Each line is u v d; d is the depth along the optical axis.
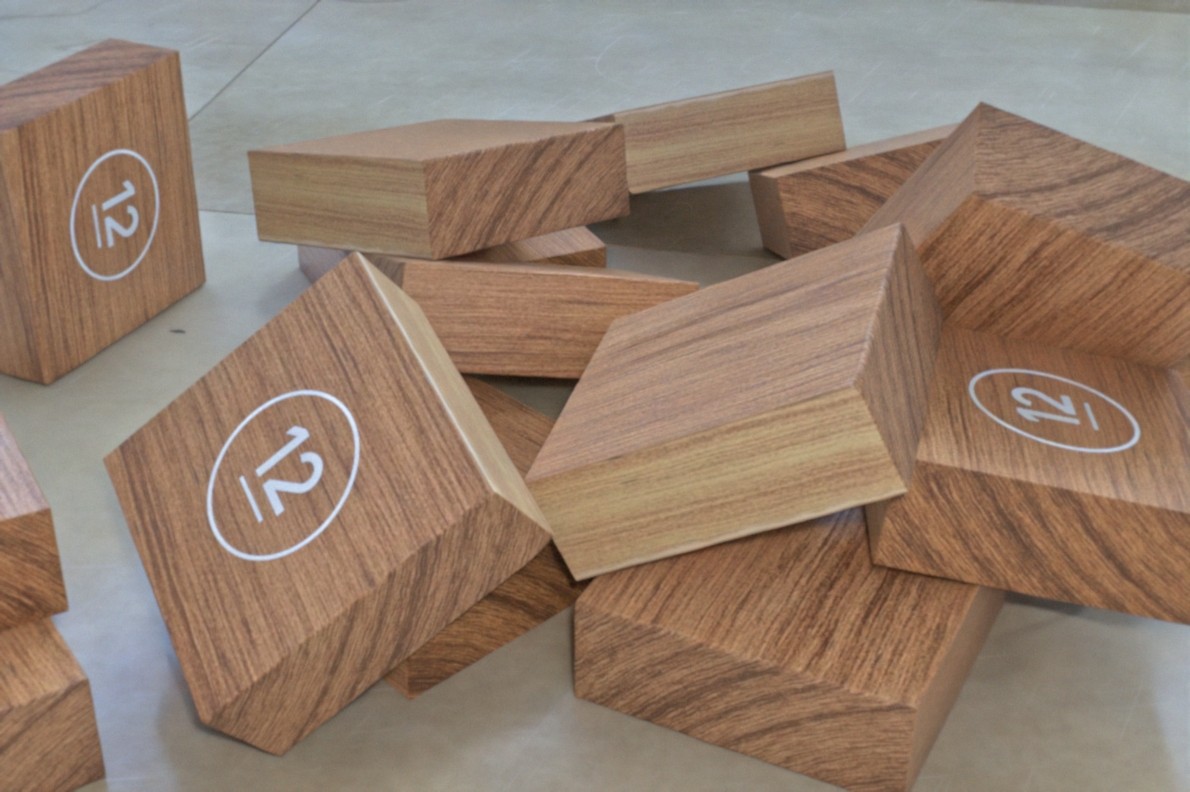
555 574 0.512
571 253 0.663
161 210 0.672
